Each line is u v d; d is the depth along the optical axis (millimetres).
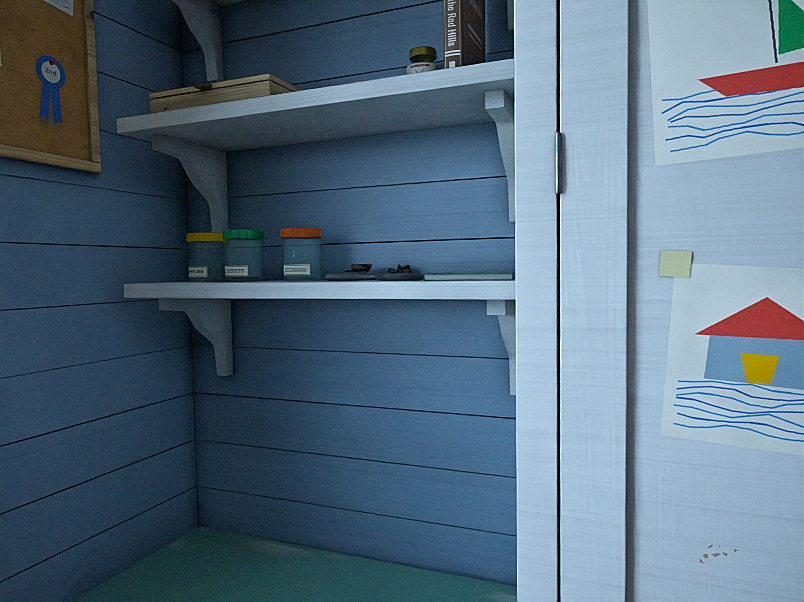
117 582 1191
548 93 528
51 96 1125
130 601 1121
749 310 484
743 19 474
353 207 1300
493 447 1211
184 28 1447
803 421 475
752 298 483
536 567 557
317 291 1059
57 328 1153
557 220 535
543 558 554
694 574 513
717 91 484
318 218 1335
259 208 1394
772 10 466
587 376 529
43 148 1111
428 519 1275
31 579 1108
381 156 1268
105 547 1260
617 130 508
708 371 499
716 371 496
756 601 496
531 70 533
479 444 1222
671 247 505
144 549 1358
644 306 515
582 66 516
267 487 1432
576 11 515
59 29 1140
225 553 1307
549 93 528
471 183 1196
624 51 502
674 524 516
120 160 1289
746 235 483
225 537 1386
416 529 1287
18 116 1067
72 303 1183
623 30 502
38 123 1102
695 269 498
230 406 1461
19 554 1086
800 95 463
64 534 1170
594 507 534
